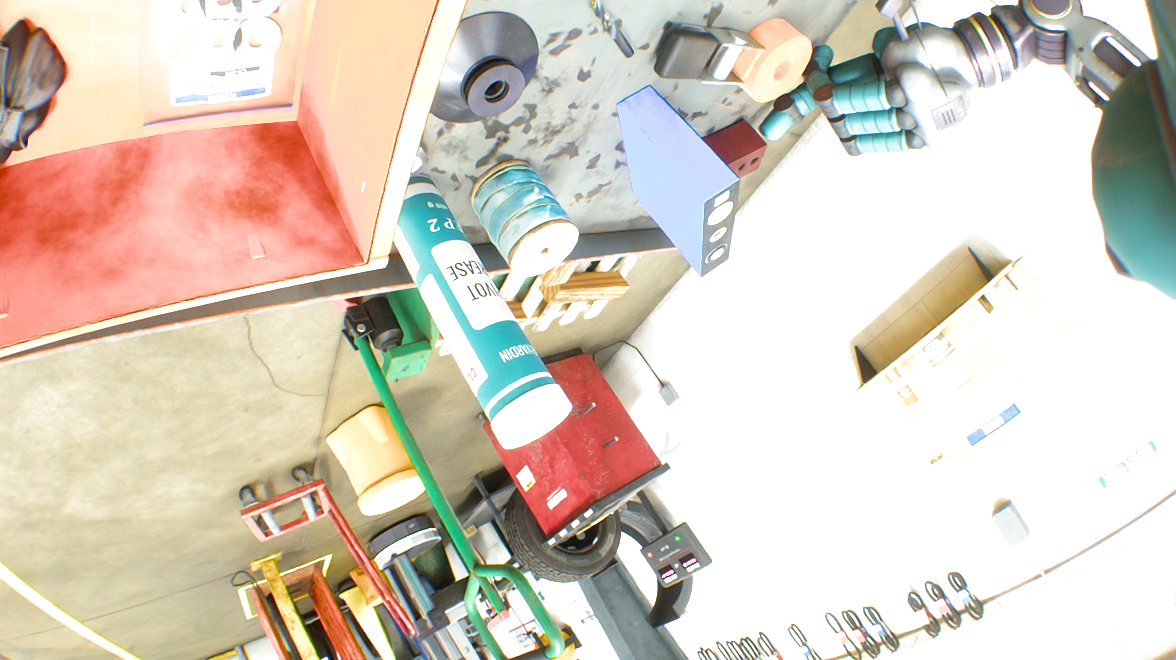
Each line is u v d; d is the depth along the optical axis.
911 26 0.490
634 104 0.509
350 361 1.981
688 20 0.465
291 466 2.361
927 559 2.532
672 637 3.990
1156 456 1.667
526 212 0.466
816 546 3.004
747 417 3.207
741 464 3.290
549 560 3.011
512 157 0.494
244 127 0.295
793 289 2.868
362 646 5.890
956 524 2.406
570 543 3.382
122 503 1.674
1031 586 2.131
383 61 0.227
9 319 0.163
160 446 1.601
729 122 0.661
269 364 1.681
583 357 3.256
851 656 2.854
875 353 2.608
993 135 2.024
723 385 3.288
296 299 0.414
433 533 4.363
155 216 0.236
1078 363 1.909
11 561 1.316
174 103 0.239
